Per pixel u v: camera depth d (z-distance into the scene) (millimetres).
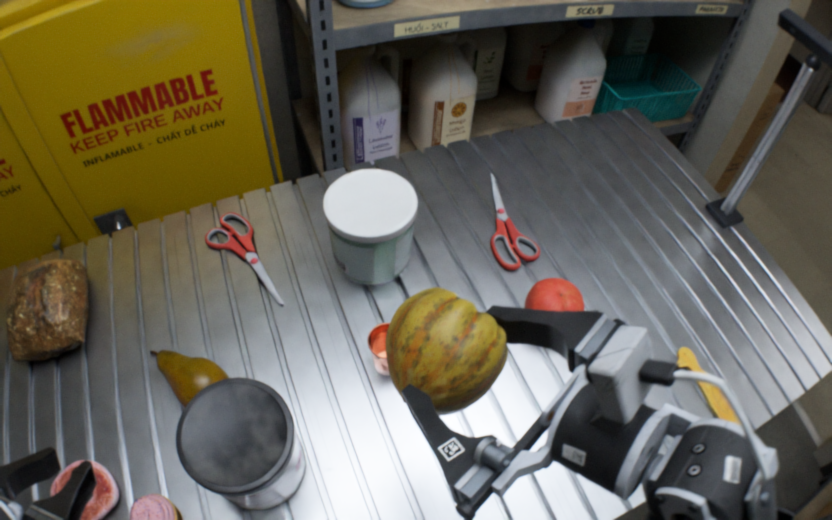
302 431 637
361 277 738
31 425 604
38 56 629
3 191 770
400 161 941
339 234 671
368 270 721
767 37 1123
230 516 556
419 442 622
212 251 790
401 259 732
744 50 1217
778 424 1370
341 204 688
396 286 761
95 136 784
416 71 1121
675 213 881
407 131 1297
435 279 772
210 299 737
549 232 832
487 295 755
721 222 856
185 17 697
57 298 641
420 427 343
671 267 803
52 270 672
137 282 762
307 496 577
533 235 828
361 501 576
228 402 517
